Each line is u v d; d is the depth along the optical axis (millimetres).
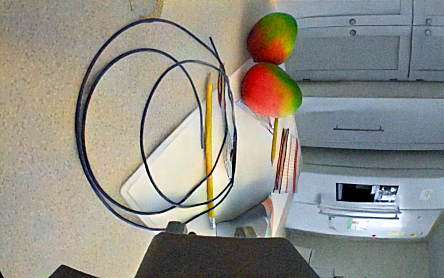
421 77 1245
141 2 160
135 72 161
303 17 1248
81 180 109
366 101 1242
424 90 1201
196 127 235
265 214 349
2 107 57
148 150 172
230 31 301
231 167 301
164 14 187
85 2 111
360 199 1494
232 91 308
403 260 2919
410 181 1260
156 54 182
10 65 63
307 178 1457
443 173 1206
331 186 1447
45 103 88
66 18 99
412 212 1430
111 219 127
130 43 154
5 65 59
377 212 1417
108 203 127
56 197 87
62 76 100
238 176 320
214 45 263
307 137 1505
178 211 198
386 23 1141
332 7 1179
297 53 1377
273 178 456
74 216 97
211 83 250
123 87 150
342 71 1358
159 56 185
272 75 301
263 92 299
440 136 1247
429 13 1054
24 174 68
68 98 105
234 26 311
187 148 220
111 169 135
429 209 1386
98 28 124
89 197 112
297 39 1328
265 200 380
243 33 337
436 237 2752
